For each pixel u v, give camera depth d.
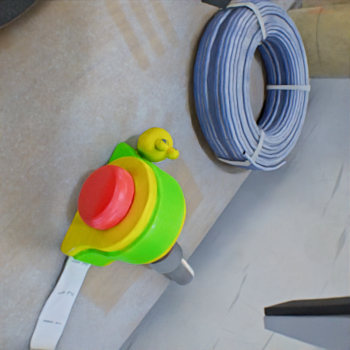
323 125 0.391
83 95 0.198
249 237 0.319
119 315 0.254
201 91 0.252
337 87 0.437
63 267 0.209
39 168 0.186
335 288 0.239
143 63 0.227
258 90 0.342
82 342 0.231
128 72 0.219
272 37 0.279
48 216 0.196
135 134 0.234
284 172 0.363
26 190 0.183
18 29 0.161
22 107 0.172
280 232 0.306
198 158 0.289
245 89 0.247
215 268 0.309
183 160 0.275
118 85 0.216
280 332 0.060
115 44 0.207
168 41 0.240
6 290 0.182
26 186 0.182
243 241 0.318
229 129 0.252
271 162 0.300
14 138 0.172
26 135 0.177
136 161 0.191
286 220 0.313
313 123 0.403
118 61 0.212
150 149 0.205
